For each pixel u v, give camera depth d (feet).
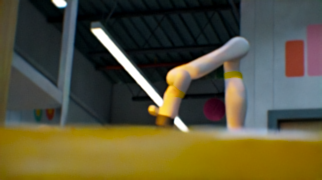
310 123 19.910
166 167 1.818
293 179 1.816
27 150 1.862
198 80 36.223
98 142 1.868
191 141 1.859
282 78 20.240
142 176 1.817
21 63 6.199
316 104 19.776
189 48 28.226
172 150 1.841
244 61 20.674
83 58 33.907
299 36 20.485
